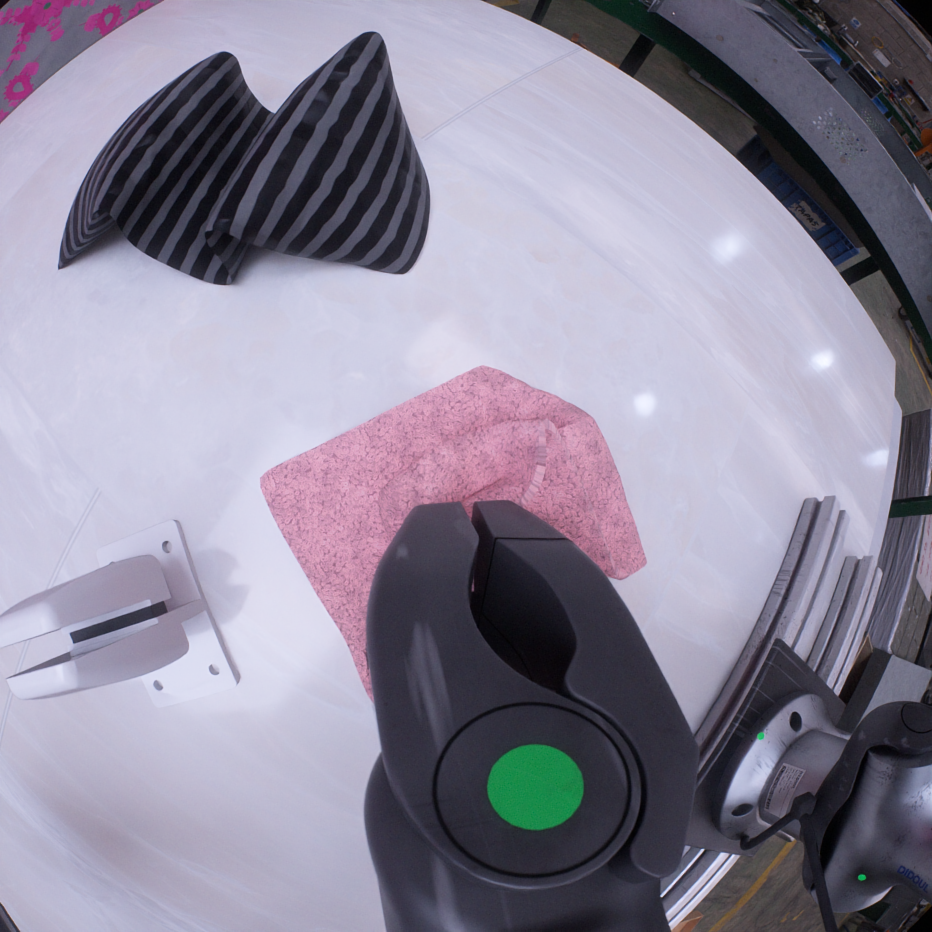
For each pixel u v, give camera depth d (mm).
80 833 140
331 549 194
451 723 80
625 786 68
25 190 176
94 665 89
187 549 184
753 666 222
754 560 243
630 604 223
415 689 85
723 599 235
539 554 125
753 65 258
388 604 104
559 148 254
